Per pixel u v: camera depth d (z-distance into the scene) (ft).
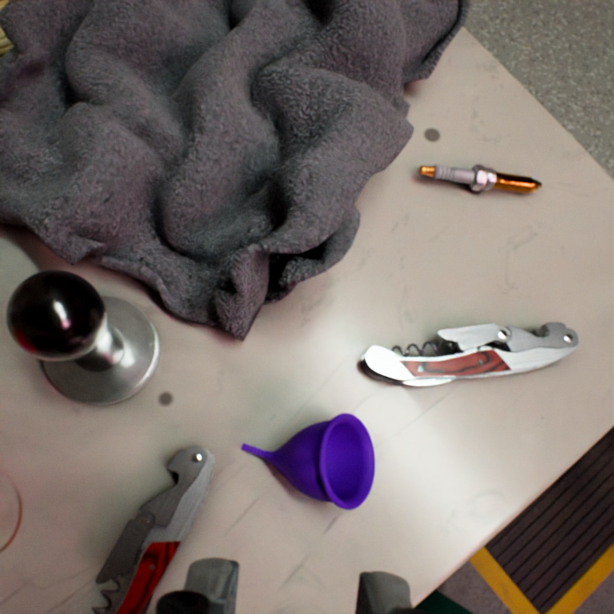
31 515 0.920
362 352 1.049
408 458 0.998
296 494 0.965
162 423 0.983
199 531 0.935
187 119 0.988
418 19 1.114
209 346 1.030
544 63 1.625
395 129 0.998
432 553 0.953
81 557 0.907
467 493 0.988
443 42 1.165
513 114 1.240
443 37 1.188
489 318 1.090
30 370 0.992
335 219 0.868
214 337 1.036
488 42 1.631
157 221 1.015
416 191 1.162
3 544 0.902
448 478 0.993
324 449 0.843
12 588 0.882
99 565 0.906
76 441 0.962
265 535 0.942
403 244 1.123
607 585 3.968
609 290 1.129
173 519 0.884
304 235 0.856
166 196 0.941
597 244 1.158
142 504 0.941
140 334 0.986
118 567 0.856
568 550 4.012
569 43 1.659
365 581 0.494
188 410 0.993
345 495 0.907
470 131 1.217
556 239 1.154
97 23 0.984
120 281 1.054
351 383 1.030
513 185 1.147
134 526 0.876
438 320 1.080
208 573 0.474
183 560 0.920
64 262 1.057
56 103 1.112
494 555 3.976
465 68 1.268
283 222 0.957
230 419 0.994
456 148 1.201
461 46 1.286
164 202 0.946
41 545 0.907
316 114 0.958
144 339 0.984
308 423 1.002
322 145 0.902
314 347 1.045
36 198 0.924
